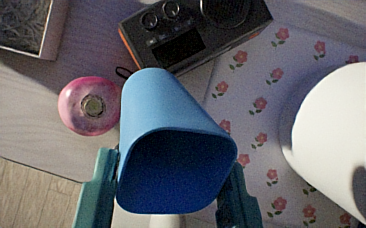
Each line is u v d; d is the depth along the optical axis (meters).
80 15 0.400
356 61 0.424
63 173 0.422
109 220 0.132
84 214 0.130
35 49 0.389
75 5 0.398
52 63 0.405
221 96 0.420
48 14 0.384
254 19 0.344
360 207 0.258
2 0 0.380
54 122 0.414
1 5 0.378
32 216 1.263
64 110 0.340
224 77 0.418
